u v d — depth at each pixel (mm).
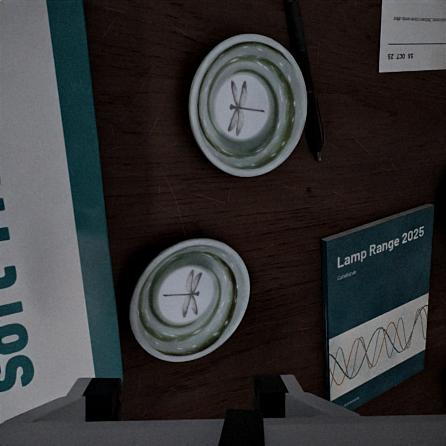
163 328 307
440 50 390
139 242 293
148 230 294
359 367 434
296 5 297
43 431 91
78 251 202
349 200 381
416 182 419
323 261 379
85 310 211
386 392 483
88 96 187
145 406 328
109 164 270
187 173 298
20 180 182
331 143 355
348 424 95
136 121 272
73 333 211
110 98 261
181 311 313
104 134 264
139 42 261
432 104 403
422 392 521
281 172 337
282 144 310
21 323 197
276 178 336
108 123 264
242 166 297
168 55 271
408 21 363
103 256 208
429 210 427
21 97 175
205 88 277
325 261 377
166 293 303
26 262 192
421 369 492
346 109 354
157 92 274
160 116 279
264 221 341
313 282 384
